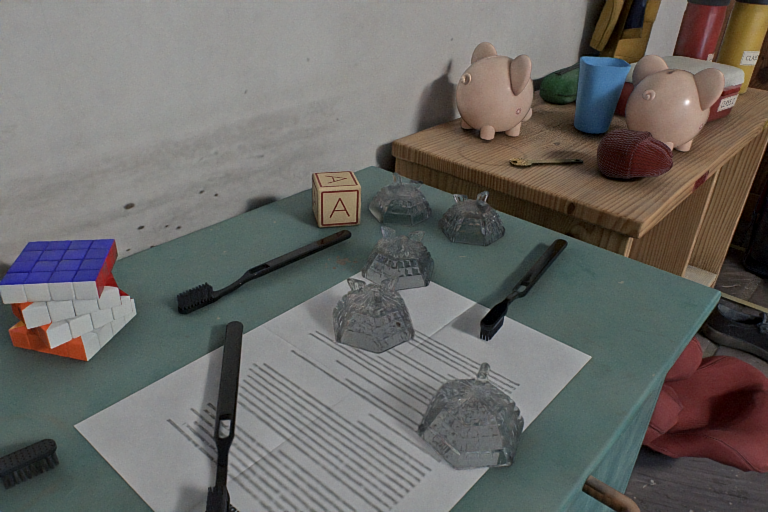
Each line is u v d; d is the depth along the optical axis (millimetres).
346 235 600
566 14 1159
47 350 440
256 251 586
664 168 715
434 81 916
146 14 549
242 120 672
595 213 681
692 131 804
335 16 721
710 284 1333
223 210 697
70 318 429
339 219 632
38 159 523
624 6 1186
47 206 543
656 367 459
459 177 788
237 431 384
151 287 524
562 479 363
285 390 419
